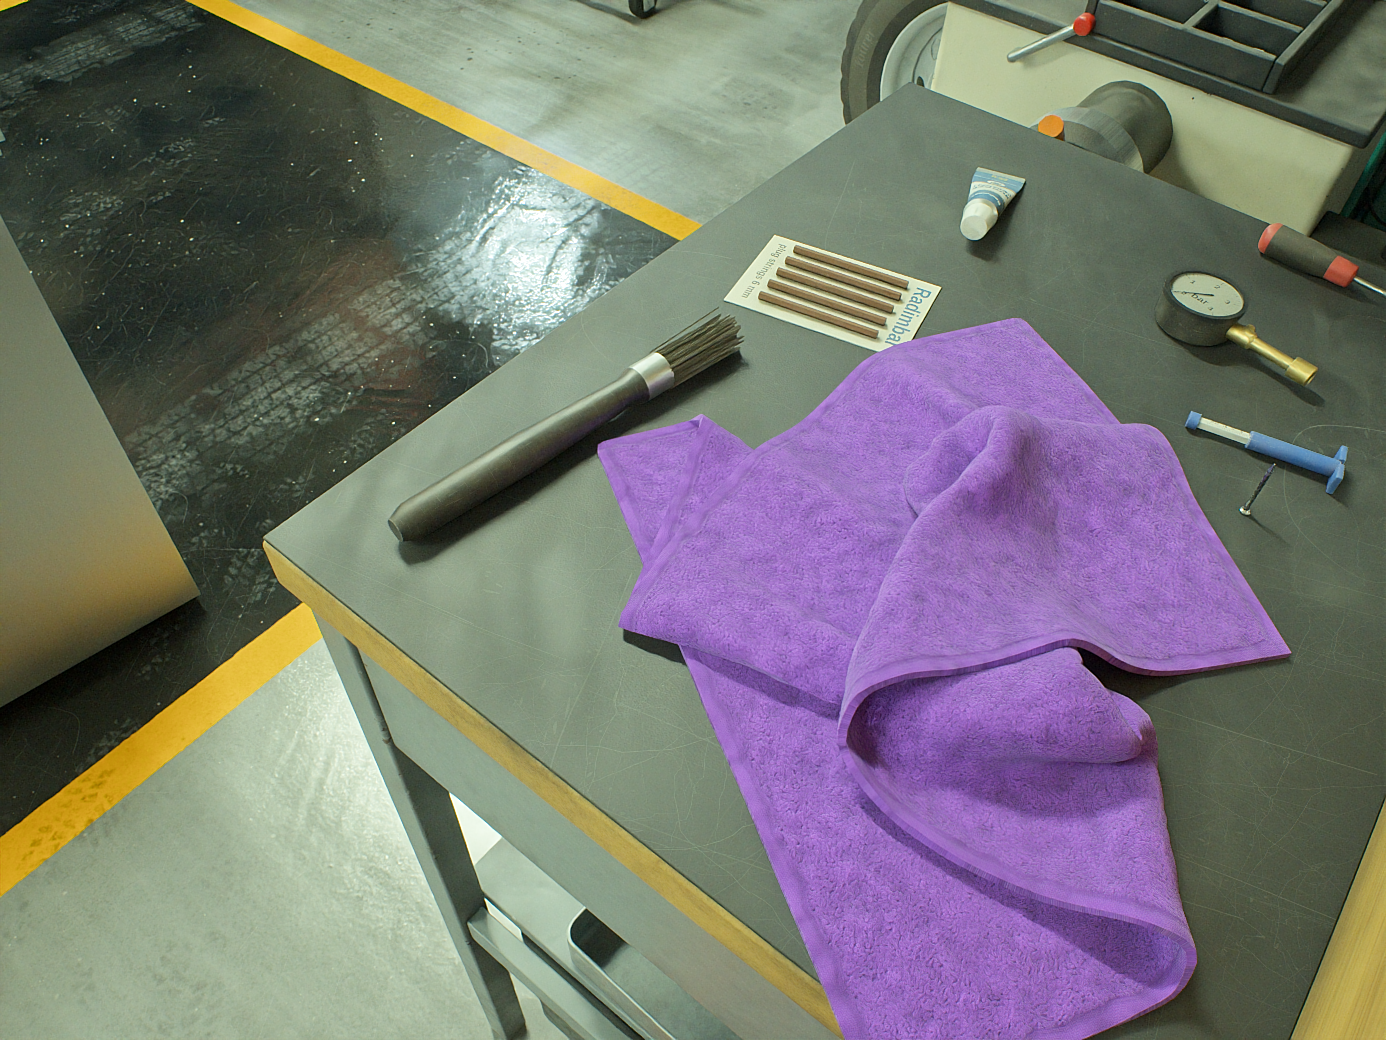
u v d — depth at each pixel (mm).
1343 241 1166
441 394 1949
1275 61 1067
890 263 737
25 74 2706
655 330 683
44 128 2531
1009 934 433
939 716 465
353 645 588
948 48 1311
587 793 474
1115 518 579
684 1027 860
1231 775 487
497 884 936
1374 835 464
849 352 674
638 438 613
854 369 657
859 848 456
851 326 682
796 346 676
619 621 525
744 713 497
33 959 1276
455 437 616
